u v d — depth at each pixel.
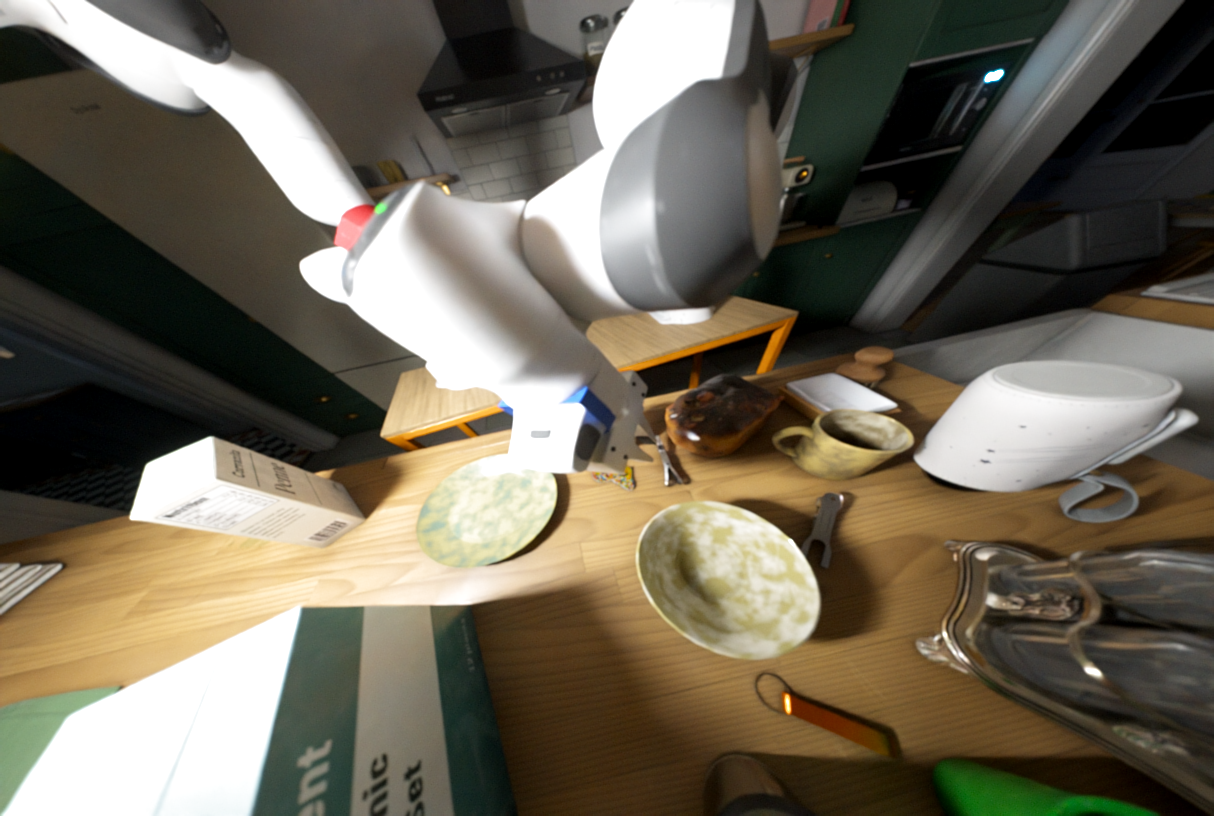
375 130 1.228
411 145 1.284
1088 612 0.167
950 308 1.589
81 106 0.740
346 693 0.153
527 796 0.199
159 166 0.845
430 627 0.235
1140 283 1.949
